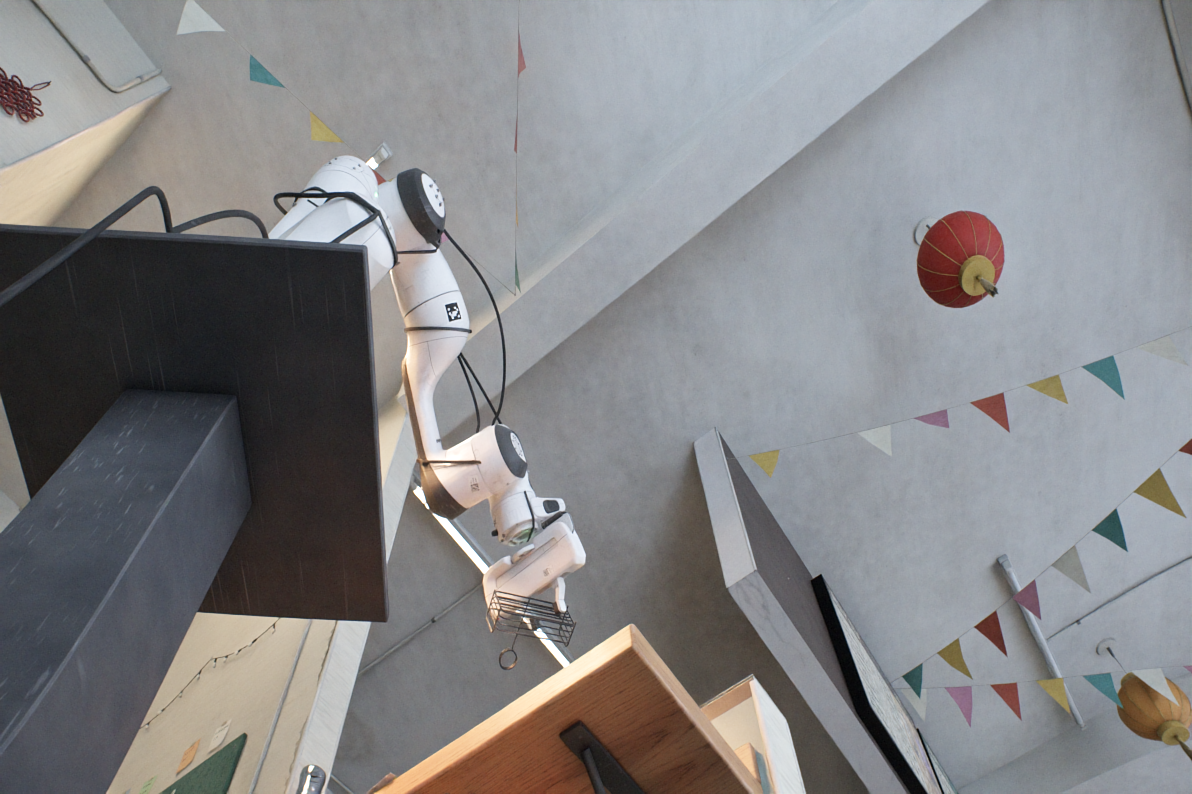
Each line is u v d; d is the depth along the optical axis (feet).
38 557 1.605
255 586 2.454
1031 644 12.839
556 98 9.125
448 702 13.033
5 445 10.856
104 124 7.693
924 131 9.377
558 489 11.361
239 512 2.228
